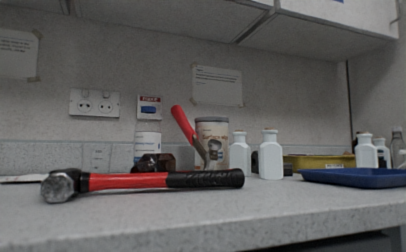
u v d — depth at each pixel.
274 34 0.892
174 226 0.214
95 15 0.771
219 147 0.562
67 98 0.746
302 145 1.048
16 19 0.721
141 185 0.373
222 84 0.941
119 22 0.813
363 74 1.111
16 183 0.494
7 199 0.327
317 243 0.318
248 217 0.241
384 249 0.343
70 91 0.740
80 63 0.770
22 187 0.438
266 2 0.718
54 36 0.752
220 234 0.228
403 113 0.952
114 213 0.254
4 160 0.650
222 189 0.420
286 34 0.892
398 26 0.983
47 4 0.714
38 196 0.350
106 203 0.303
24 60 0.715
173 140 0.849
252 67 1.002
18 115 0.696
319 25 0.829
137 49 0.840
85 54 0.778
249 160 0.650
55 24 0.757
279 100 1.032
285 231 0.253
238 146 0.644
